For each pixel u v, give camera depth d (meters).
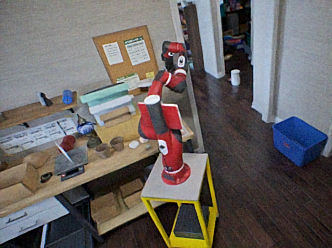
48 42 1.622
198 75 5.105
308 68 2.420
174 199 1.362
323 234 1.963
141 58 1.984
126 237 2.165
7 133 1.802
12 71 1.613
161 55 1.868
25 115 1.613
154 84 1.476
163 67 2.137
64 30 1.630
